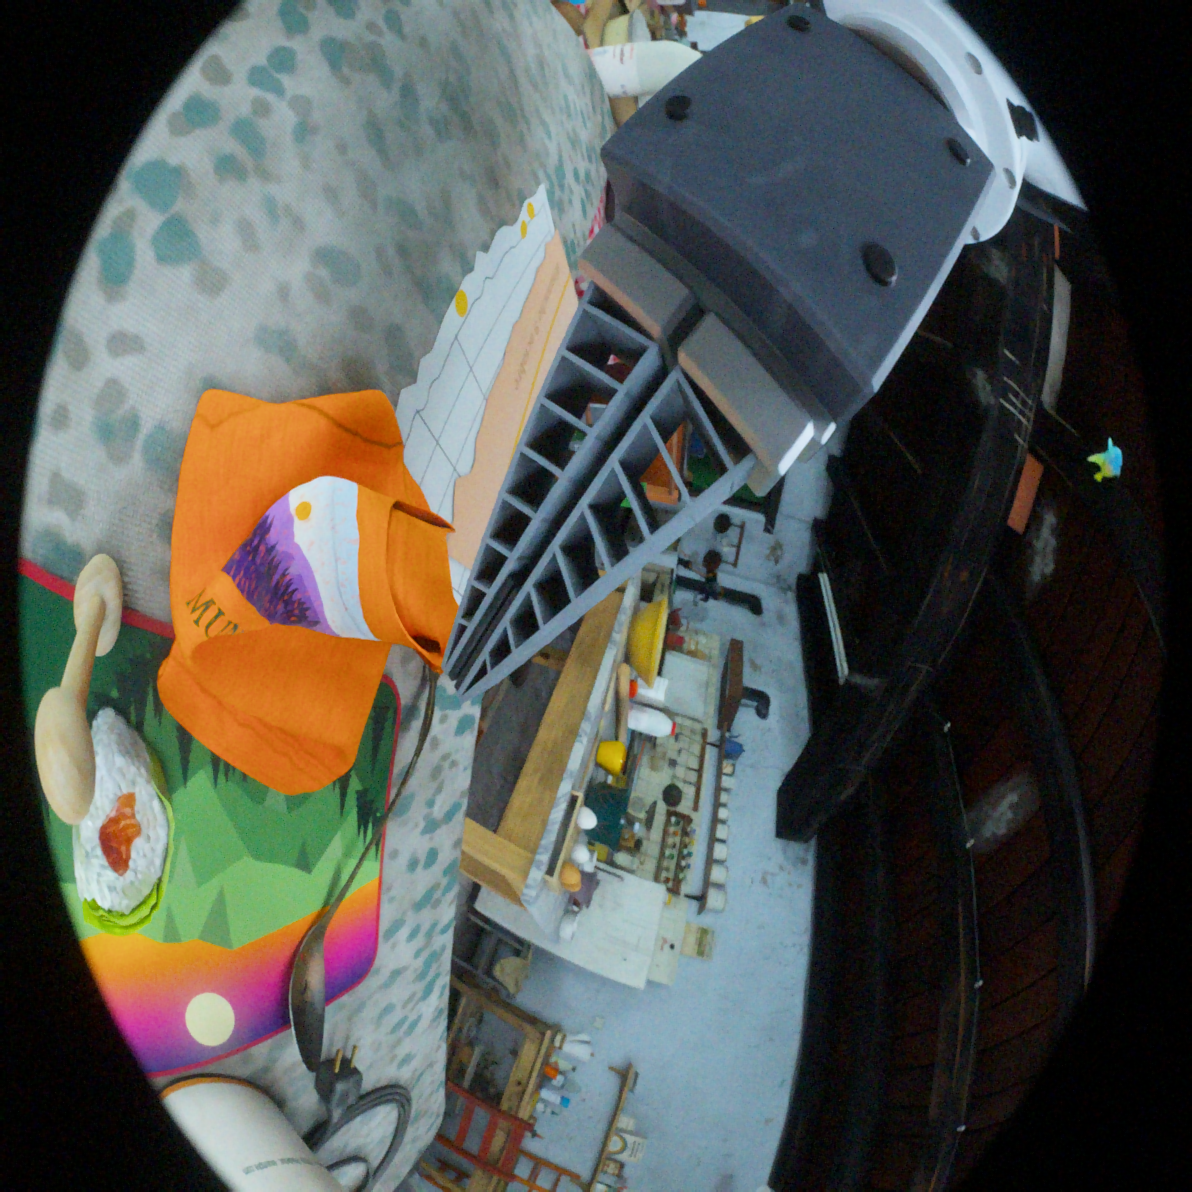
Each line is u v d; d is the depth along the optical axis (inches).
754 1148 39.44
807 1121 36.29
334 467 4.81
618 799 38.28
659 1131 48.72
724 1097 52.58
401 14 2.03
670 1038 66.49
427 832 9.33
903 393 78.46
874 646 63.50
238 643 3.38
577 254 12.74
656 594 146.29
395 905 7.85
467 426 8.75
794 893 88.05
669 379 2.48
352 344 4.87
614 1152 43.38
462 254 6.87
